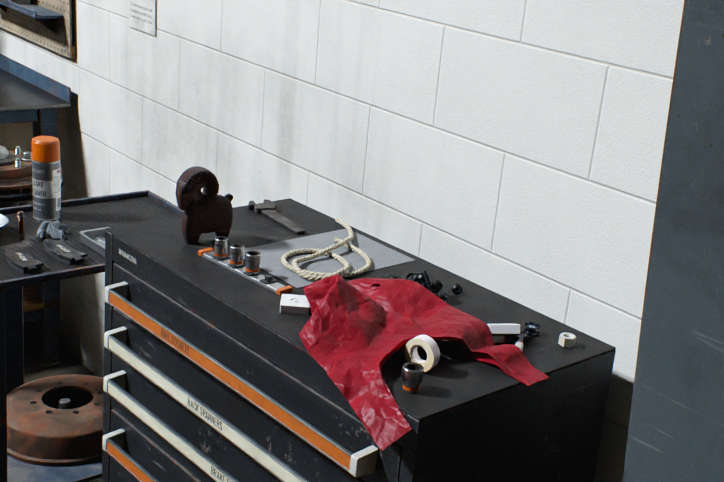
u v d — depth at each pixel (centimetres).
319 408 168.1
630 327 187.6
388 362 166.4
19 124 384.9
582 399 177.7
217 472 186.9
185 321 195.0
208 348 190.5
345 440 164.3
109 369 220.7
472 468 162.8
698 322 134.3
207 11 278.4
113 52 321.9
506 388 162.3
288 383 173.4
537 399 168.8
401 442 154.3
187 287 192.6
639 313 185.7
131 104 318.3
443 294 190.4
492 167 207.4
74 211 278.1
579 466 183.6
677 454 142.2
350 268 202.9
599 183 188.1
